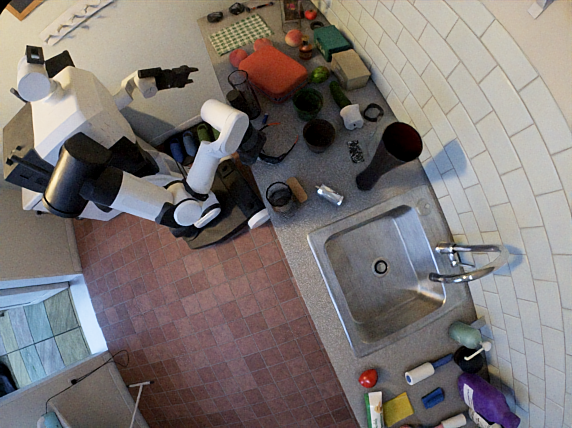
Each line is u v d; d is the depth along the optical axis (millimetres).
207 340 1609
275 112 797
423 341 709
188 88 1351
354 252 913
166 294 1648
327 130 729
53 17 451
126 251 1688
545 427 356
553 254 341
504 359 572
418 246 808
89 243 1705
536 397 412
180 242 1683
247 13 859
